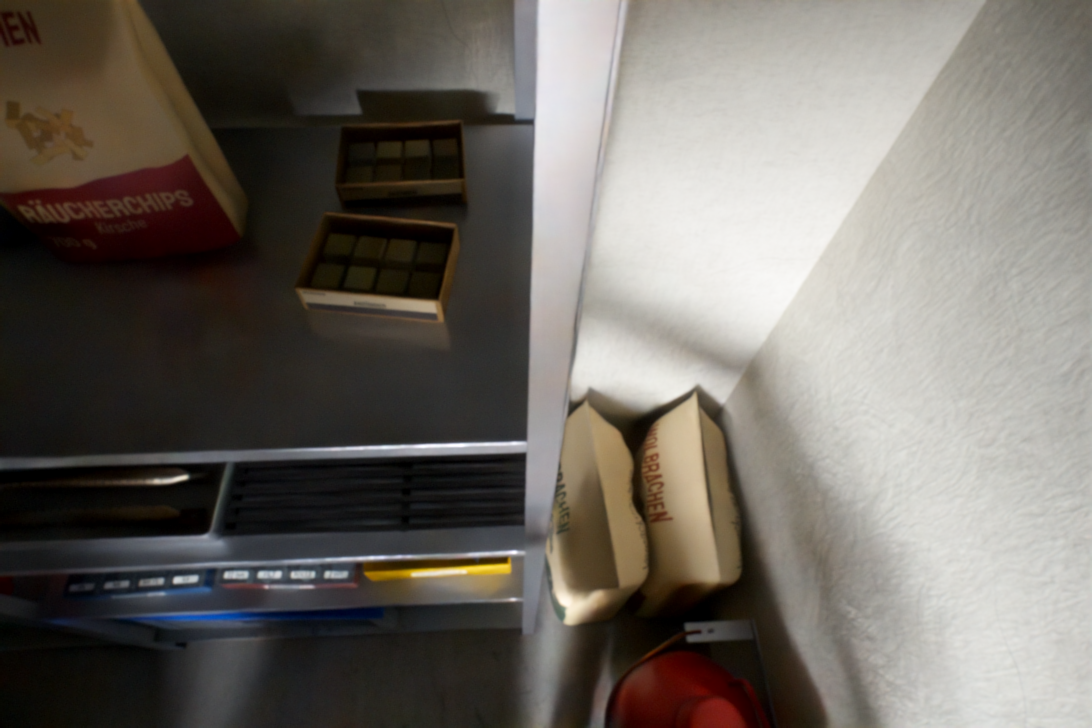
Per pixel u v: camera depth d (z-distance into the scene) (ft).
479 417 1.721
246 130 2.362
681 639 5.447
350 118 2.452
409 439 1.680
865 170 2.811
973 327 2.241
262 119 2.439
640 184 2.827
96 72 1.456
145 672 5.216
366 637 5.400
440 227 1.986
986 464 2.195
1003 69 2.078
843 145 2.679
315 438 1.675
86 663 5.242
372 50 2.208
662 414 5.042
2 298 1.906
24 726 4.988
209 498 2.895
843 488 3.154
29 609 3.745
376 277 1.907
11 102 1.487
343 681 5.212
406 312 1.861
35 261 1.989
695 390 4.686
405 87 2.343
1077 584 1.850
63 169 1.635
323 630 5.068
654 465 4.541
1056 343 1.901
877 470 2.855
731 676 4.082
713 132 2.588
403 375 1.789
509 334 1.875
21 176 1.648
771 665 4.109
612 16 0.639
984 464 2.204
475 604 5.203
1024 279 2.014
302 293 1.829
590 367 4.304
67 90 1.478
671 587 4.335
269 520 2.817
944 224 2.377
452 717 5.088
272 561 2.754
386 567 3.990
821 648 3.424
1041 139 1.937
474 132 2.386
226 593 3.895
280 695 5.146
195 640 5.009
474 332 1.876
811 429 3.478
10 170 1.629
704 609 5.555
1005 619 2.126
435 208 2.158
